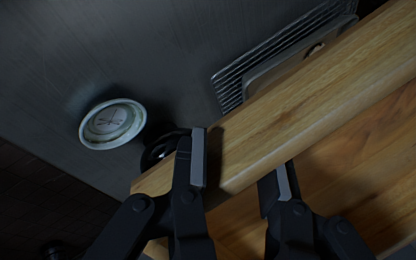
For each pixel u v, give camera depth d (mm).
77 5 291
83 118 405
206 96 519
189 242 104
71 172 477
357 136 199
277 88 165
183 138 149
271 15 452
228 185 141
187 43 405
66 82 349
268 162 138
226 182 140
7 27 271
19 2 262
